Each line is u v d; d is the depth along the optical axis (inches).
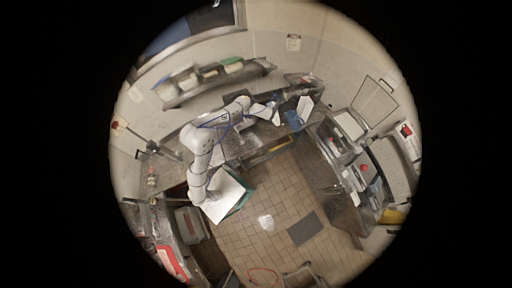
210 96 35.02
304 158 50.93
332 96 41.36
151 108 21.95
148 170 30.88
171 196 49.19
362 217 22.47
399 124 13.15
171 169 31.94
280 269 36.31
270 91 46.65
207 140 10.34
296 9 12.62
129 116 15.68
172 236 19.69
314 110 45.60
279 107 45.71
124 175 18.03
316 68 40.12
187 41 14.87
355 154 34.44
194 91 22.71
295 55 32.84
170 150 29.49
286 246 44.71
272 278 32.50
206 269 31.95
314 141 37.53
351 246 37.35
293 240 46.29
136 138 23.85
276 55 30.75
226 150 35.86
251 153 39.94
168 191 48.51
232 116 15.34
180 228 37.38
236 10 11.95
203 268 30.86
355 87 27.41
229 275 28.28
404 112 11.61
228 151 35.67
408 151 10.87
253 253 42.64
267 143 37.62
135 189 22.80
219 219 25.05
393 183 20.74
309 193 60.06
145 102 18.46
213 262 36.66
